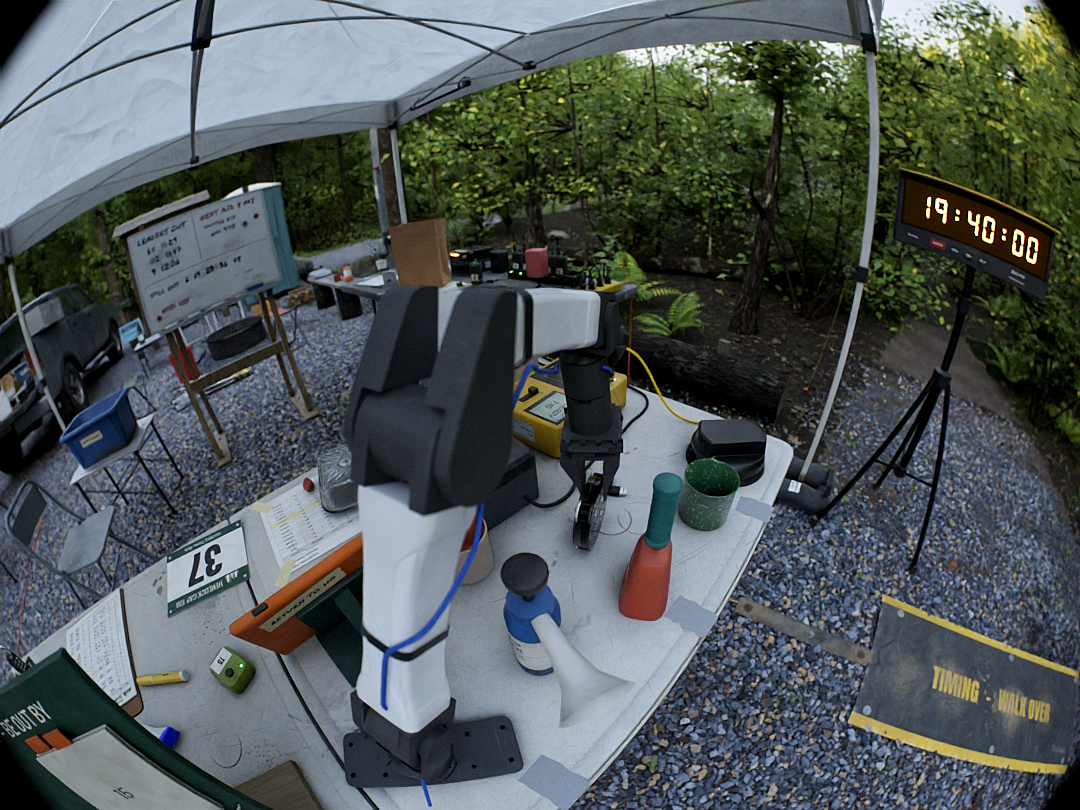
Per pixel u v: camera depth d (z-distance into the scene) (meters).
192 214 1.475
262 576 0.500
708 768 0.692
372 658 0.226
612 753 0.308
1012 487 1.191
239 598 0.457
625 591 0.449
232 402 2.632
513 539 0.581
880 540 1.225
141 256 1.299
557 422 0.710
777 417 2.029
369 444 0.219
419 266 1.892
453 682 0.386
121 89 0.603
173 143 1.264
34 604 0.632
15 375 1.595
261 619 0.284
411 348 0.233
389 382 0.222
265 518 0.611
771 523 1.427
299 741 0.288
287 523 0.604
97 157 0.825
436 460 0.195
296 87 1.573
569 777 0.283
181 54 0.734
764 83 2.192
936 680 0.638
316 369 3.025
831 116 3.498
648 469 0.698
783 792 0.562
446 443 0.193
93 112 0.551
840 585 1.106
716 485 0.604
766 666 0.930
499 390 0.221
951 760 0.360
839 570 1.157
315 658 0.394
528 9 1.166
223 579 0.480
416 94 2.083
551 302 0.305
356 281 2.409
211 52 0.871
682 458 0.716
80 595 0.885
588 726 0.335
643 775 0.710
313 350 3.427
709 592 0.472
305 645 0.408
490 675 0.395
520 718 0.347
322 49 1.381
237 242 1.747
